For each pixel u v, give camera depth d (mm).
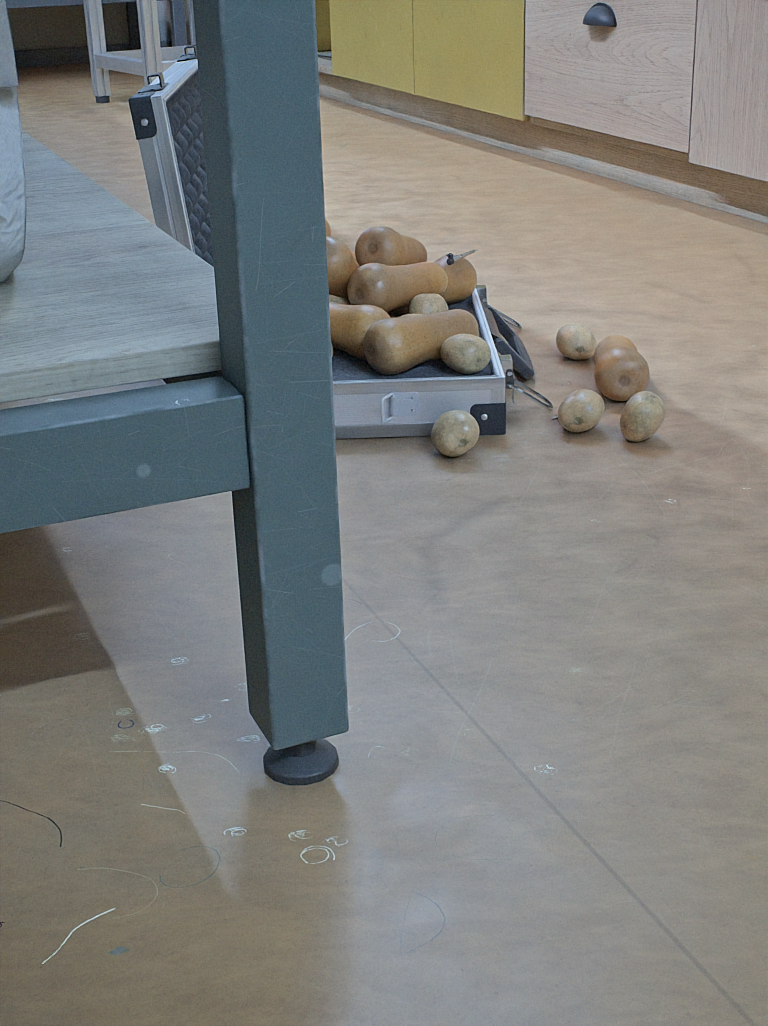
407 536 1185
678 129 2370
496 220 2375
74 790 852
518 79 2848
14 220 843
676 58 2339
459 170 2839
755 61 2153
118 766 875
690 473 1299
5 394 741
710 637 1008
